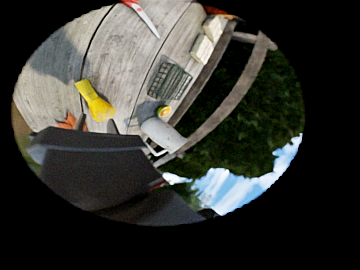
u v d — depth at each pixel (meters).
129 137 0.081
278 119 0.535
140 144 0.078
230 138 1.286
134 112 0.288
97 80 0.135
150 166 0.056
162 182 0.605
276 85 0.496
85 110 0.160
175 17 0.083
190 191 3.233
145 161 0.060
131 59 0.145
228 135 1.384
